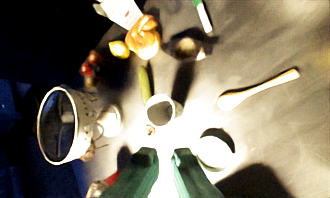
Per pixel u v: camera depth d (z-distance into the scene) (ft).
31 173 8.609
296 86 0.857
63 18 4.386
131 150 1.443
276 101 0.900
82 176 1.801
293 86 0.864
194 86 1.165
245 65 0.996
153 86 1.361
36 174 8.289
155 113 1.056
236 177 0.980
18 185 9.424
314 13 0.839
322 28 0.818
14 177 9.832
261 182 0.911
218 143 1.016
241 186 0.963
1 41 3.666
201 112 1.124
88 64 1.886
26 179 8.893
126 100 1.518
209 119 1.091
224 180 1.015
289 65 0.880
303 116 0.834
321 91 0.804
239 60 1.016
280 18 0.916
